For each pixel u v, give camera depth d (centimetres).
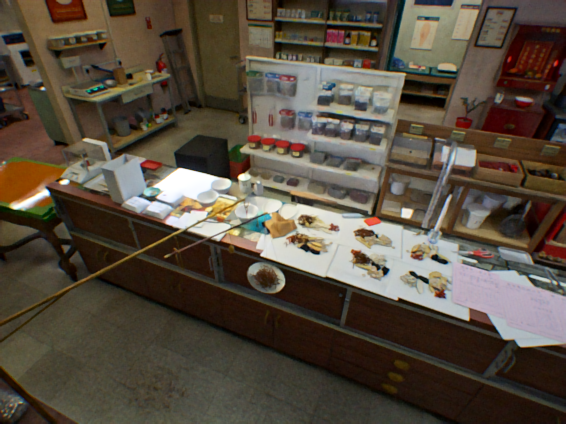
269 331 205.7
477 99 442.8
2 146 470.1
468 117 459.2
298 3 460.9
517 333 130.7
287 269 165.3
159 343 224.5
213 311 219.4
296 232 180.0
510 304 142.3
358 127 307.5
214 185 212.5
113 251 227.2
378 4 425.2
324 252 167.4
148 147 478.5
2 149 462.2
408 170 299.2
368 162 346.4
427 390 176.0
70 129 423.9
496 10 384.4
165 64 532.0
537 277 160.9
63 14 381.0
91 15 413.2
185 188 213.7
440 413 183.2
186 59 575.9
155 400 194.4
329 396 198.5
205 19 536.5
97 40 417.9
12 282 265.5
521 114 400.4
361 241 173.8
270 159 393.9
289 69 323.6
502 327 132.8
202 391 199.2
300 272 162.7
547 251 292.0
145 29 496.9
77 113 421.5
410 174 304.2
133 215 192.1
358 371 191.7
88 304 249.6
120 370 208.6
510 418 162.3
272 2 473.2
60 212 225.9
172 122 561.8
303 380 206.1
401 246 172.5
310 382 205.2
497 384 152.7
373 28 442.4
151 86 467.4
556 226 277.5
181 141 498.4
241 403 194.1
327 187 371.8
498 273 157.6
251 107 364.0
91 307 247.4
